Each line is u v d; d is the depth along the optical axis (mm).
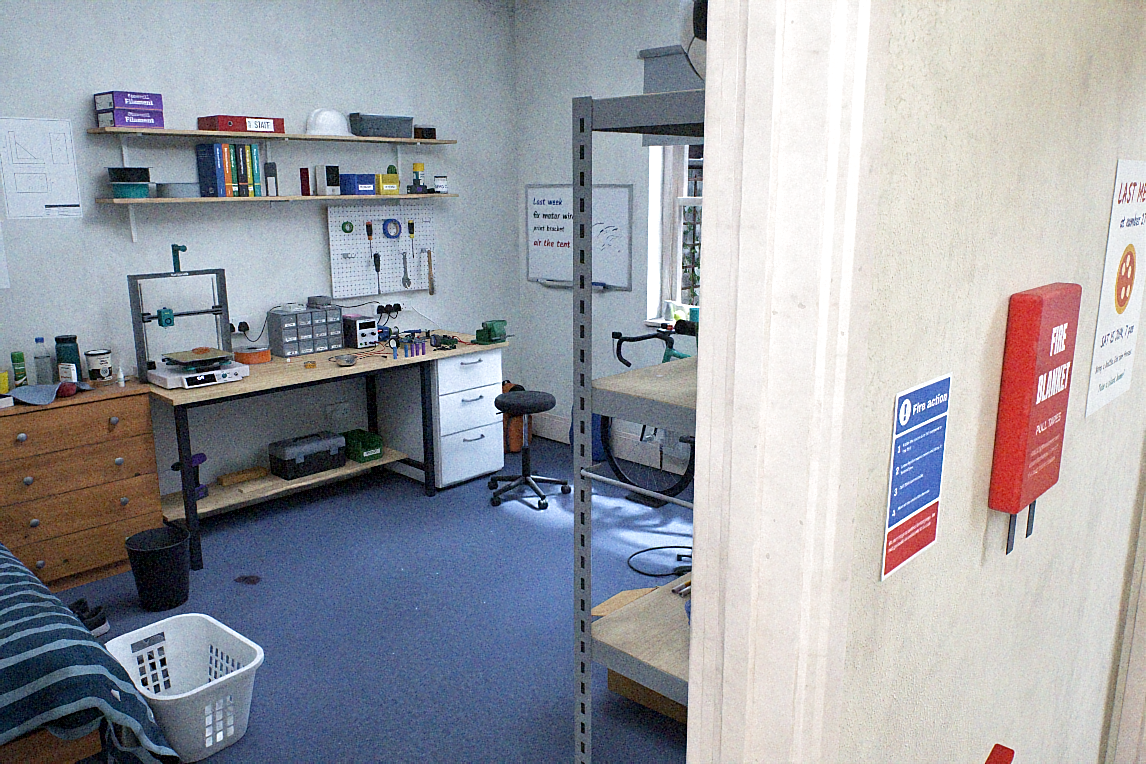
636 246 5167
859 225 763
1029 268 1158
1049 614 1511
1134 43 1354
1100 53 1238
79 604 3473
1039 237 1169
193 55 4187
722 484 866
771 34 738
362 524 4461
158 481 3943
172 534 3702
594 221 5348
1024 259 1139
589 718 1489
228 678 2606
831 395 788
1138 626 1998
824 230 753
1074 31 1144
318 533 4349
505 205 5725
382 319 5178
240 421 4638
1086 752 1929
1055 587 1513
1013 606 1345
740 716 882
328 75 4699
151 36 4042
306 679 3068
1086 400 1472
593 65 5170
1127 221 1480
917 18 819
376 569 3940
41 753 2252
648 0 4826
